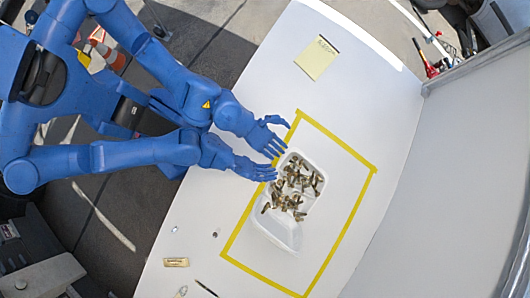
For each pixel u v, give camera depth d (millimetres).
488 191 303
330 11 783
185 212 748
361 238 748
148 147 510
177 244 743
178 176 1176
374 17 1592
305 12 781
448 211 426
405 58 1579
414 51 1585
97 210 1509
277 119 529
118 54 1438
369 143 762
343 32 779
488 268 227
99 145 454
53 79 271
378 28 1588
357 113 766
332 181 756
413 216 575
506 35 1021
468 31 1435
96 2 268
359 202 753
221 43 1567
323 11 782
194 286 737
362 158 759
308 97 766
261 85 767
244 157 677
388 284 523
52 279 784
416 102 771
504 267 191
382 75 773
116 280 1486
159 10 1581
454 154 480
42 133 1531
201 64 1560
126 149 487
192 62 1560
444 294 309
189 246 743
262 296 738
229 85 1554
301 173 754
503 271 189
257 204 620
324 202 753
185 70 448
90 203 1511
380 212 752
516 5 744
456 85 551
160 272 738
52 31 215
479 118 398
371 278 619
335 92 768
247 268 742
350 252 746
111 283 1483
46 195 1505
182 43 1567
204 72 1557
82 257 1488
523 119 232
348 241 748
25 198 1084
